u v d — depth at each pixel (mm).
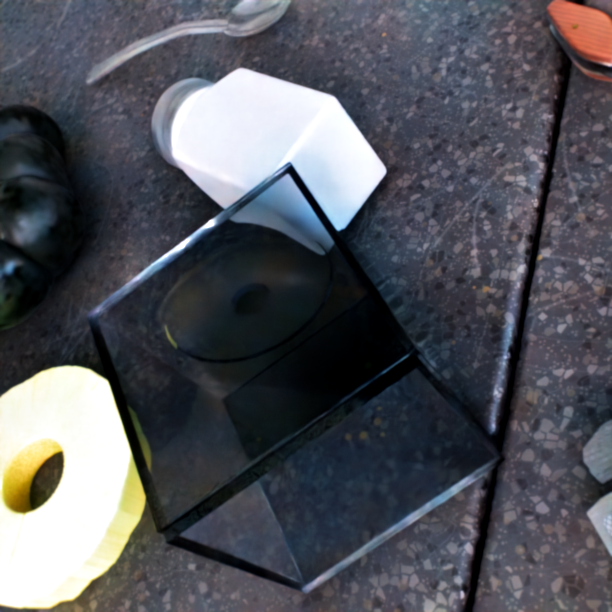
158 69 416
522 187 279
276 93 288
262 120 285
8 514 298
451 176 296
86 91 438
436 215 291
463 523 235
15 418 321
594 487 223
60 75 458
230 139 289
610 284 248
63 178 352
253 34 392
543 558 220
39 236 321
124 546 286
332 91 347
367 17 359
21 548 288
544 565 219
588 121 280
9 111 356
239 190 276
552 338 249
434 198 295
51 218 323
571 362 242
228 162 283
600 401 233
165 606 267
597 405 233
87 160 407
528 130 290
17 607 295
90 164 404
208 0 424
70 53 464
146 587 274
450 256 280
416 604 230
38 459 320
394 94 329
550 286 257
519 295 263
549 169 287
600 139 274
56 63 466
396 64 337
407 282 283
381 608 234
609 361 237
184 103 322
